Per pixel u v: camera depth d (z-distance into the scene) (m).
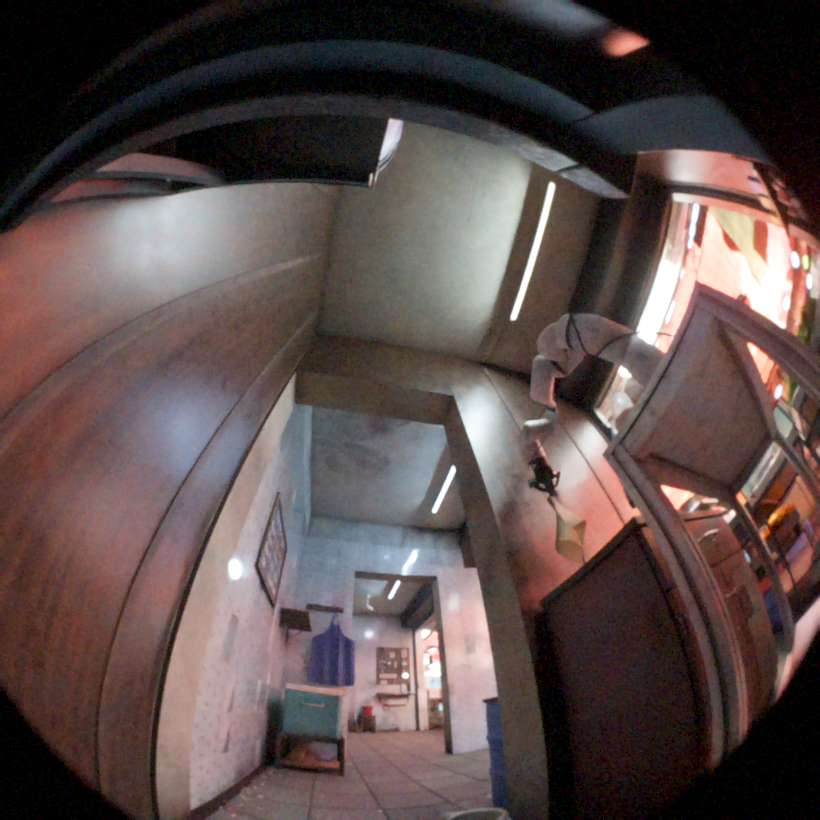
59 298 0.162
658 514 0.276
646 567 0.411
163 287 0.389
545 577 0.823
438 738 2.502
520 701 0.541
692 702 0.129
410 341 2.234
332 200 1.462
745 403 0.319
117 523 0.344
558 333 0.659
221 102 0.052
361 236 1.742
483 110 0.065
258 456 1.147
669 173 0.687
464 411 1.600
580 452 1.510
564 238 1.668
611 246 1.406
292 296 1.272
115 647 0.251
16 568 0.095
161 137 0.063
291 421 1.794
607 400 2.569
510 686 0.615
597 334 0.512
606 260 1.486
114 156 0.056
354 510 3.451
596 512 1.120
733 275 1.289
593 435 1.741
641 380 0.457
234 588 0.956
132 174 0.120
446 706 1.954
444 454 2.934
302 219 1.062
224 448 0.835
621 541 0.498
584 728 0.335
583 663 0.468
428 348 2.269
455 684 2.098
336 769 0.945
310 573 2.870
